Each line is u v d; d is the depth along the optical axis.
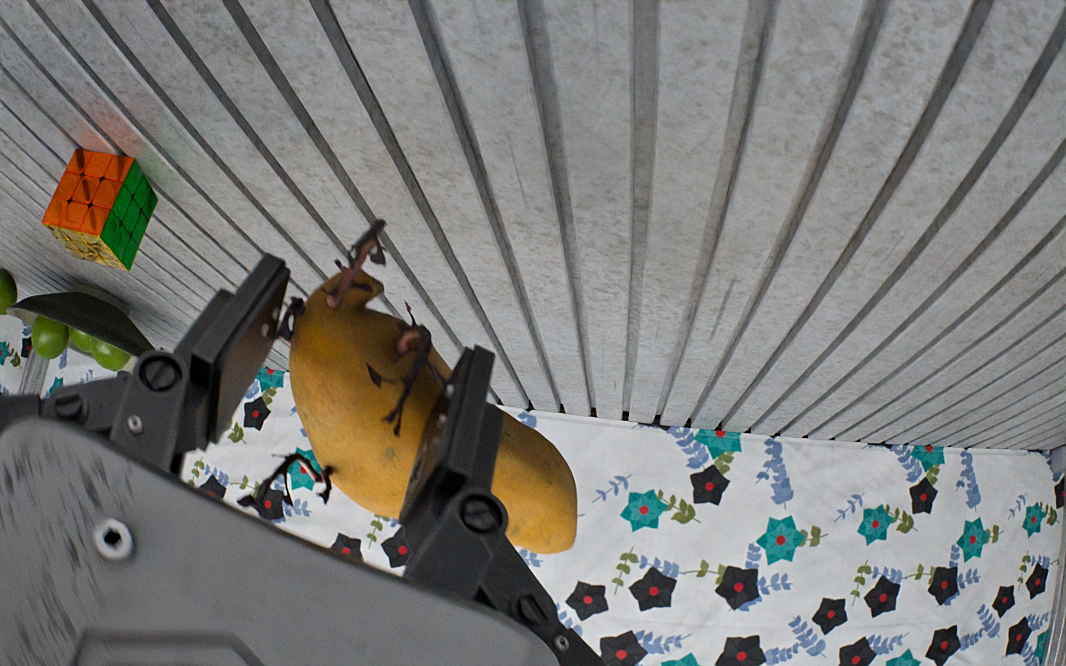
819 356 0.454
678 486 0.694
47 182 0.352
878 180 0.224
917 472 0.641
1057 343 0.310
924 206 0.229
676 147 0.241
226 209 0.363
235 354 0.115
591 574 0.671
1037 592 0.524
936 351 0.374
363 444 0.154
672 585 0.651
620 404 0.659
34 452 0.064
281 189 0.329
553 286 0.397
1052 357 0.332
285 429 0.794
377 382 0.122
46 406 0.086
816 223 0.268
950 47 0.144
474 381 0.135
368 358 0.153
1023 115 0.154
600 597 0.659
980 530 0.588
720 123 0.220
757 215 0.274
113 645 0.052
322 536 0.732
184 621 0.060
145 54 0.217
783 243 0.310
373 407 0.152
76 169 0.295
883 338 0.374
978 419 0.511
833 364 0.438
